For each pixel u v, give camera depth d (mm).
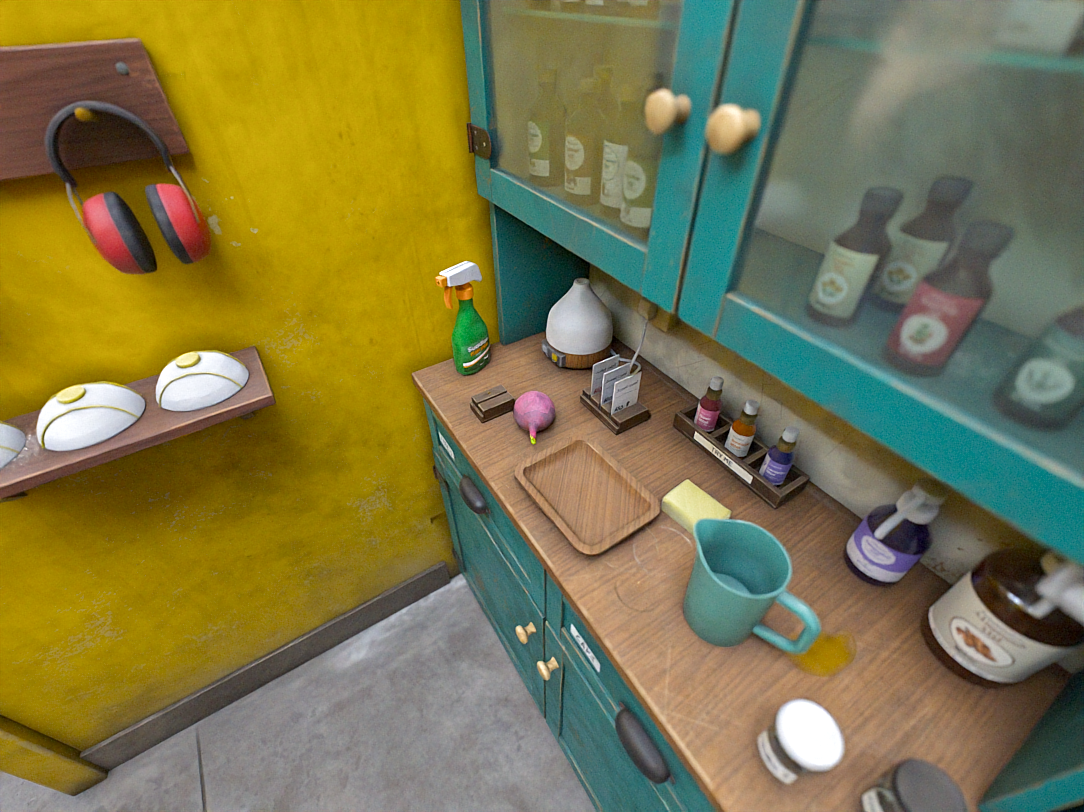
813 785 503
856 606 641
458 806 1168
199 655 1191
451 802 1174
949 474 374
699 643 610
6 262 625
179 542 986
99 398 679
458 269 881
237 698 1339
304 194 760
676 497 738
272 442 972
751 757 522
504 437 881
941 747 525
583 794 1181
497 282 996
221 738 1280
